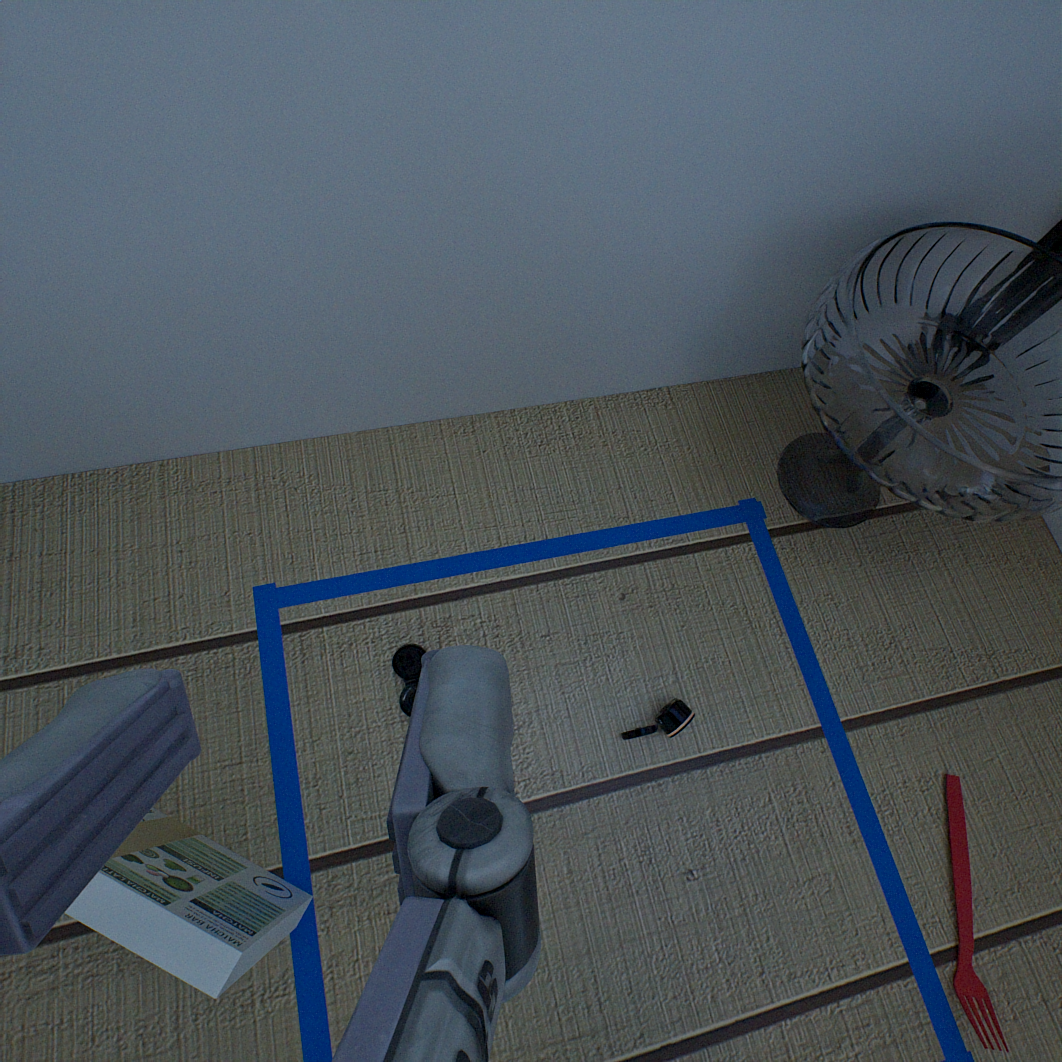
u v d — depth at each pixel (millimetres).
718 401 664
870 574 610
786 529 618
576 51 318
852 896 505
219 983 325
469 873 51
